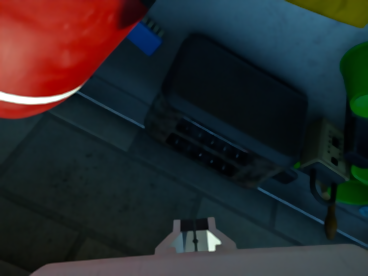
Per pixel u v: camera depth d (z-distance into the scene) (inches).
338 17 19.75
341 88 23.52
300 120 22.95
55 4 6.36
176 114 20.68
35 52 7.84
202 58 22.21
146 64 27.81
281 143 21.31
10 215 24.08
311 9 20.01
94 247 25.06
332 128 25.71
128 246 26.05
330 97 24.36
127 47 27.11
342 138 25.75
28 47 7.67
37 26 7.01
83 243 24.95
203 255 7.49
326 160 23.59
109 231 26.09
